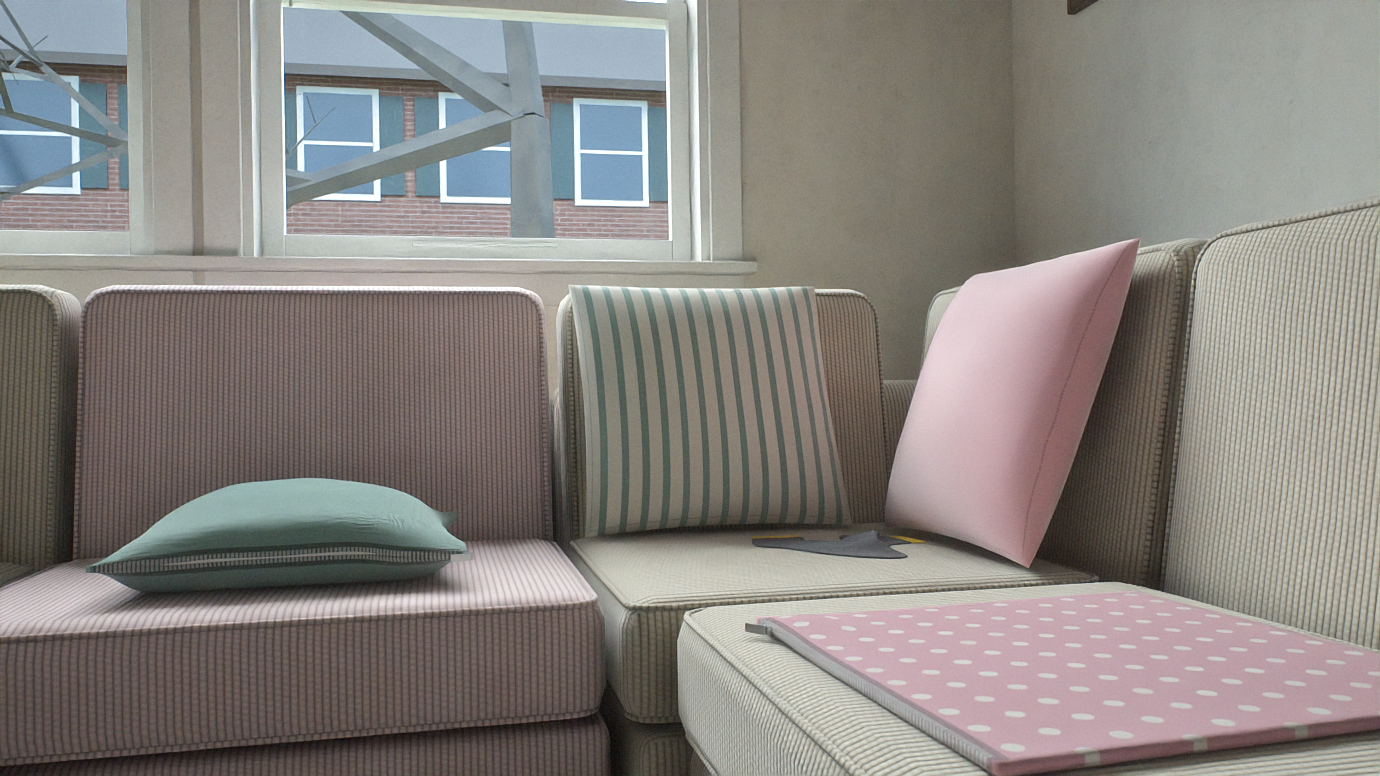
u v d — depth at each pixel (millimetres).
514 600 1282
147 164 2204
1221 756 691
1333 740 718
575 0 2486
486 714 1253
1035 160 2541
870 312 2089
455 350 1887
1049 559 1593
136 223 2278
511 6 2453
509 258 2449
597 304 1878
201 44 2213
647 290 1909
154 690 1170
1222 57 1932
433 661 1235
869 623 1049
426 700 1233
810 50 2520
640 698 1248
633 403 1789
